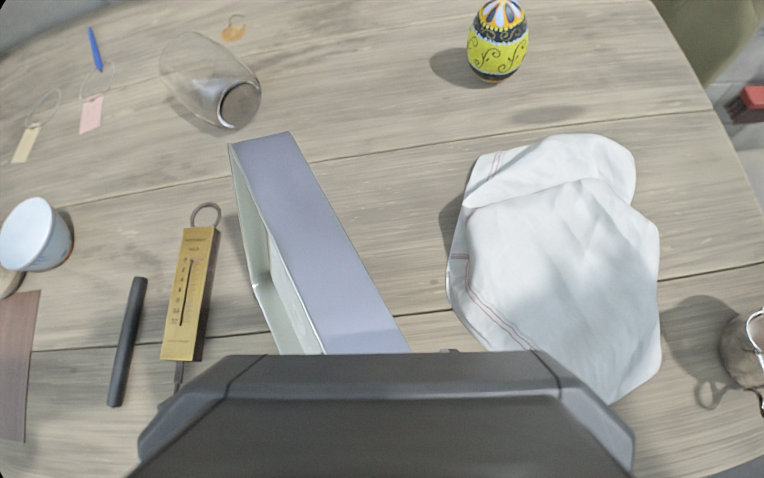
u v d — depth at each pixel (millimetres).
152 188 427
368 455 61
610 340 283
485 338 320
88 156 459
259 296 321
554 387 82
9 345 375
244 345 348
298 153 191
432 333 333
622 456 82
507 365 94
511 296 312
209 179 423
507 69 383
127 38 538
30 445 333
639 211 350
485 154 389
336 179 401
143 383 345
